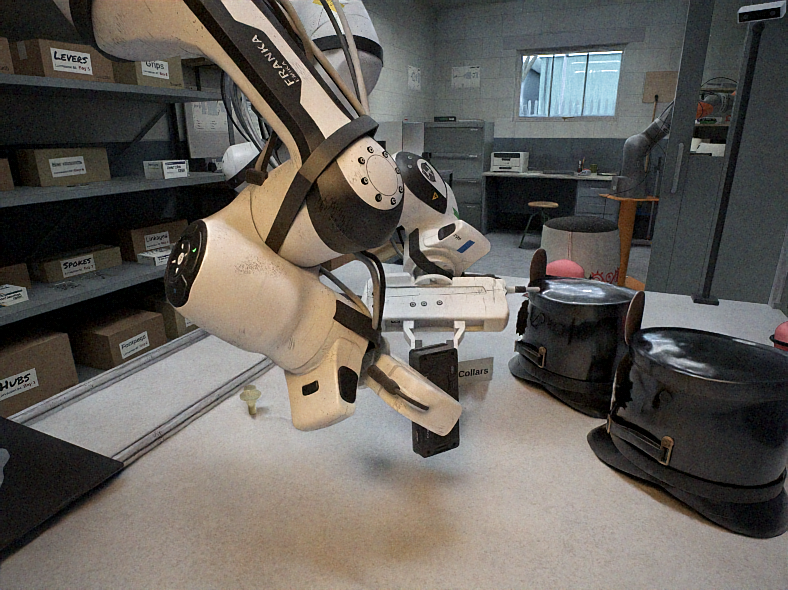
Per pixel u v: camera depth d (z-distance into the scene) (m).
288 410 0.792
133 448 0.661
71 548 0.521
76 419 0.764
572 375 0.774
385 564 0.504
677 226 2.435
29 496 0.559
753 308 1.252
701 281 2.461
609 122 5.396
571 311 0.749
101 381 0.852
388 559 0.510
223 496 0.601
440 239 0.675
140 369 0.926
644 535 0.538
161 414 0.779
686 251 2.451
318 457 0.675
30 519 0.525
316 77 0.383
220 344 1.044
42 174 1.968
